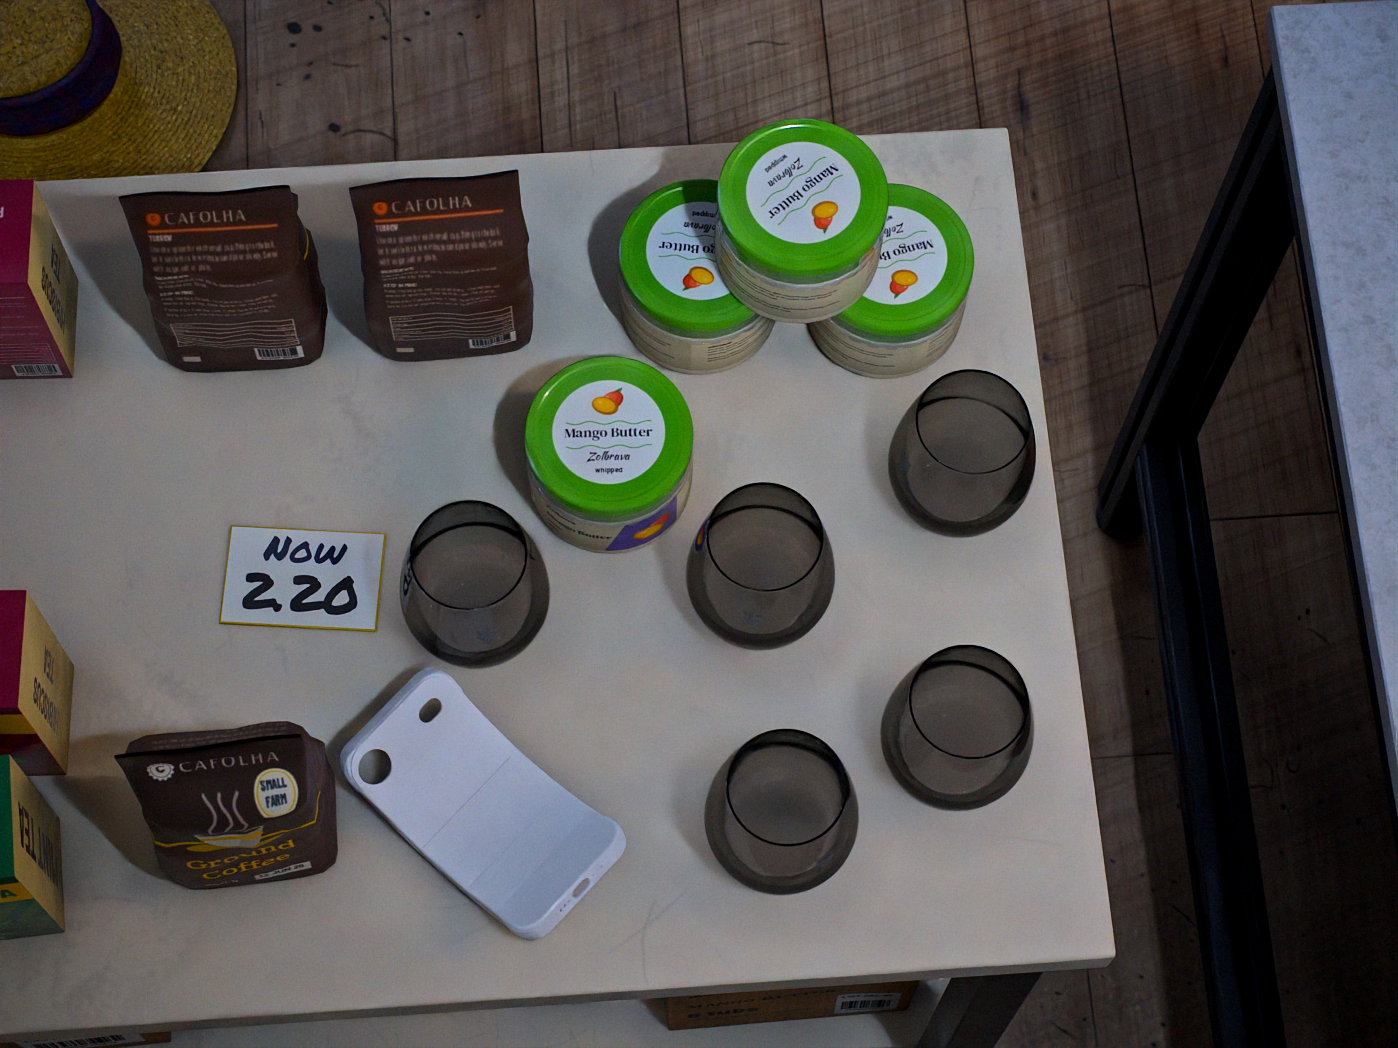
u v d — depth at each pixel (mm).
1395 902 2230
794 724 1505
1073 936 1463
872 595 1534
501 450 1564
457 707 1478
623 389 1502
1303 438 2383
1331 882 2235
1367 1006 2198
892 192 1551
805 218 1465
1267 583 2332
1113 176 2477
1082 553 2340
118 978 1447
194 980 1447
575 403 1499
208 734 1369
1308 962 2210
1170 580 2094
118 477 1554
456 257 1472
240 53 2511
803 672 1516
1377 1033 2190
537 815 1468
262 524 1544
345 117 2488
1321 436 2384
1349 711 2290
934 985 1997
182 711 1503
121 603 1526
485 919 1462
